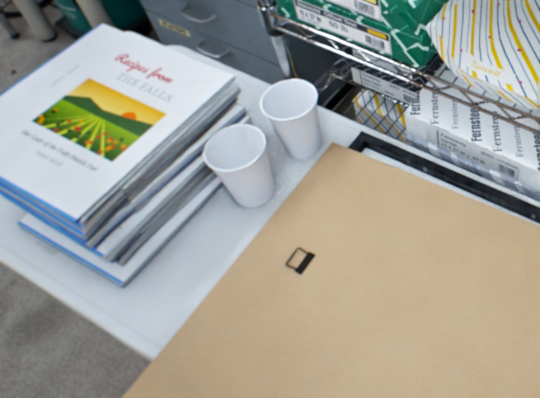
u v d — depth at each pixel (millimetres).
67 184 767
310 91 960
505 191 959
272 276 832
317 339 776
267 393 732
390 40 882
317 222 890
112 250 802
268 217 919
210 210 926
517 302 815
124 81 887
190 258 872
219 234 899
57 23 2219
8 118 848
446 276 838
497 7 938
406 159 973
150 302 828
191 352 762
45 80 897
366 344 773
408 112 1016
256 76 1852
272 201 938
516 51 898
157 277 852
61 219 781
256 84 1103
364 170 953
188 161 878
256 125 1039
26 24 2317
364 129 1037
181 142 855
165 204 865
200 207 927
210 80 892
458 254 860
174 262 867
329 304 807
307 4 916
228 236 897
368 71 1166
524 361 764
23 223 892
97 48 945
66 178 773
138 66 908
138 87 880
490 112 881
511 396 736
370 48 920
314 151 993
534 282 835
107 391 1453
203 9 1732
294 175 971
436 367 756
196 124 864
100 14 1912
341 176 945
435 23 835
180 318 814
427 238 876
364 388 738
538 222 918
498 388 742
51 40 2254
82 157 795
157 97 868
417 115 1011
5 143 808
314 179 940
